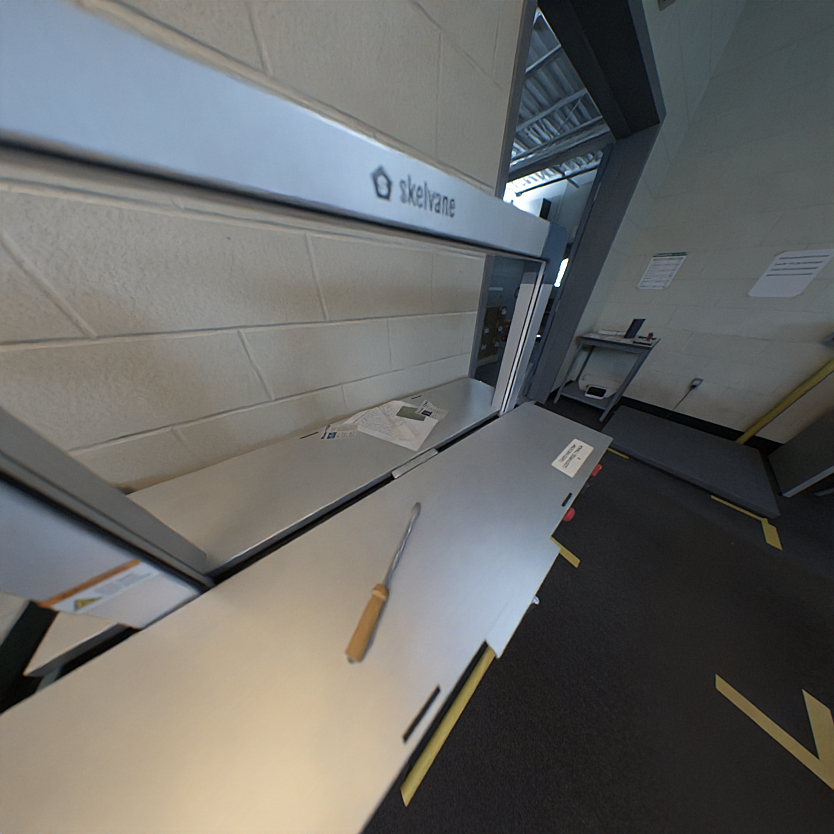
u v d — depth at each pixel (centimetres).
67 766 17.8
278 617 26.1
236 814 16.4
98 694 21.0
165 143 12.9
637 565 98.0
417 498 41.2
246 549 32.7
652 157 136.5
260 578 29.5
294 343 53.9
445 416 67.7
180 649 23.7
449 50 47.7
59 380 34.7
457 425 63.4
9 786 17.1
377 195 20.9
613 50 85.2
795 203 130.9
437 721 61.7
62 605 19.5
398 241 59.0
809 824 50.7
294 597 27.8
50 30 9.9
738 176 142.1
